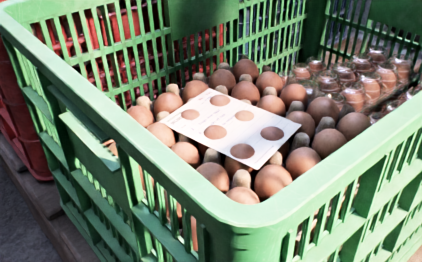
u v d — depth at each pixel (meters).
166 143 0.470
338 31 1.046
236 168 0.434
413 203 0.411
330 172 0.226
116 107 0.280
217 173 0.411
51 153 0.536
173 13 0.593
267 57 0.795
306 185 0.218
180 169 0.228
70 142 0.432
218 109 0.510
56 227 0.609
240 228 0.197
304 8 0.802
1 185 0.839
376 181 0.287
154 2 0.628
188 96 0.549
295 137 0.468
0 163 0.857
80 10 0.498
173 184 0.224
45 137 0.502
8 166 0.729
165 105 0.521
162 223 0.303
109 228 0.468
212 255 0.238
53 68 0.325
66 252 0.577
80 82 0.307
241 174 0.415
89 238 0.552
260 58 0.781
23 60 0.439
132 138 0.252
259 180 0.412
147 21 0.643
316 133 0.504
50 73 0.329
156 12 0.646
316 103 0.515
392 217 0.396
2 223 0.759
